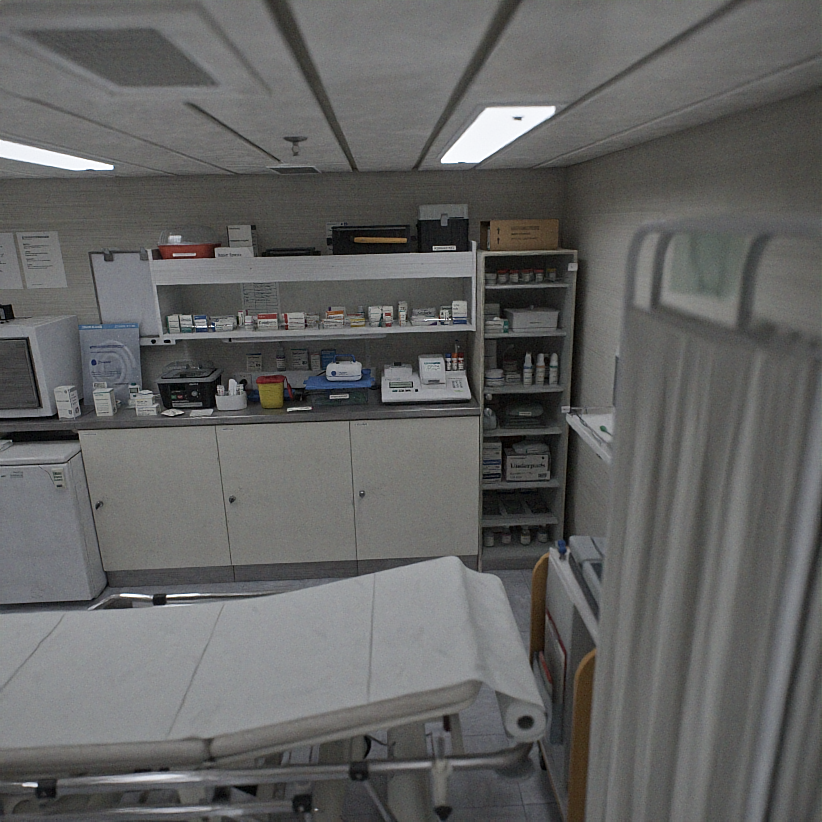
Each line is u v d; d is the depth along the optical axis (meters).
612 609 1.236
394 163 2.899
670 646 0.978
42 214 3.311
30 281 3.402
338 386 3.192
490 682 1.506
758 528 0.763
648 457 1.029
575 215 3.215
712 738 0.876
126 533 3.282
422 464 3.248
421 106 1.521
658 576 1.011
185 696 1.646
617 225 2.648
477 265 3.097
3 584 3.157
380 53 1.046
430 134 2.010
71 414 3.108
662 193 2.215
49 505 3.047
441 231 3.124
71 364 3.325
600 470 2.971
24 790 1.396
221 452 3.178
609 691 1.283
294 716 1.510
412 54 1.056
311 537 3.338
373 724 1.506
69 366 3.304
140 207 3.323
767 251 1.623
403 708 1.484
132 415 3.169
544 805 2.070
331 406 3.244
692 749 0.903
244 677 1.694
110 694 1.660
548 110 1.531
